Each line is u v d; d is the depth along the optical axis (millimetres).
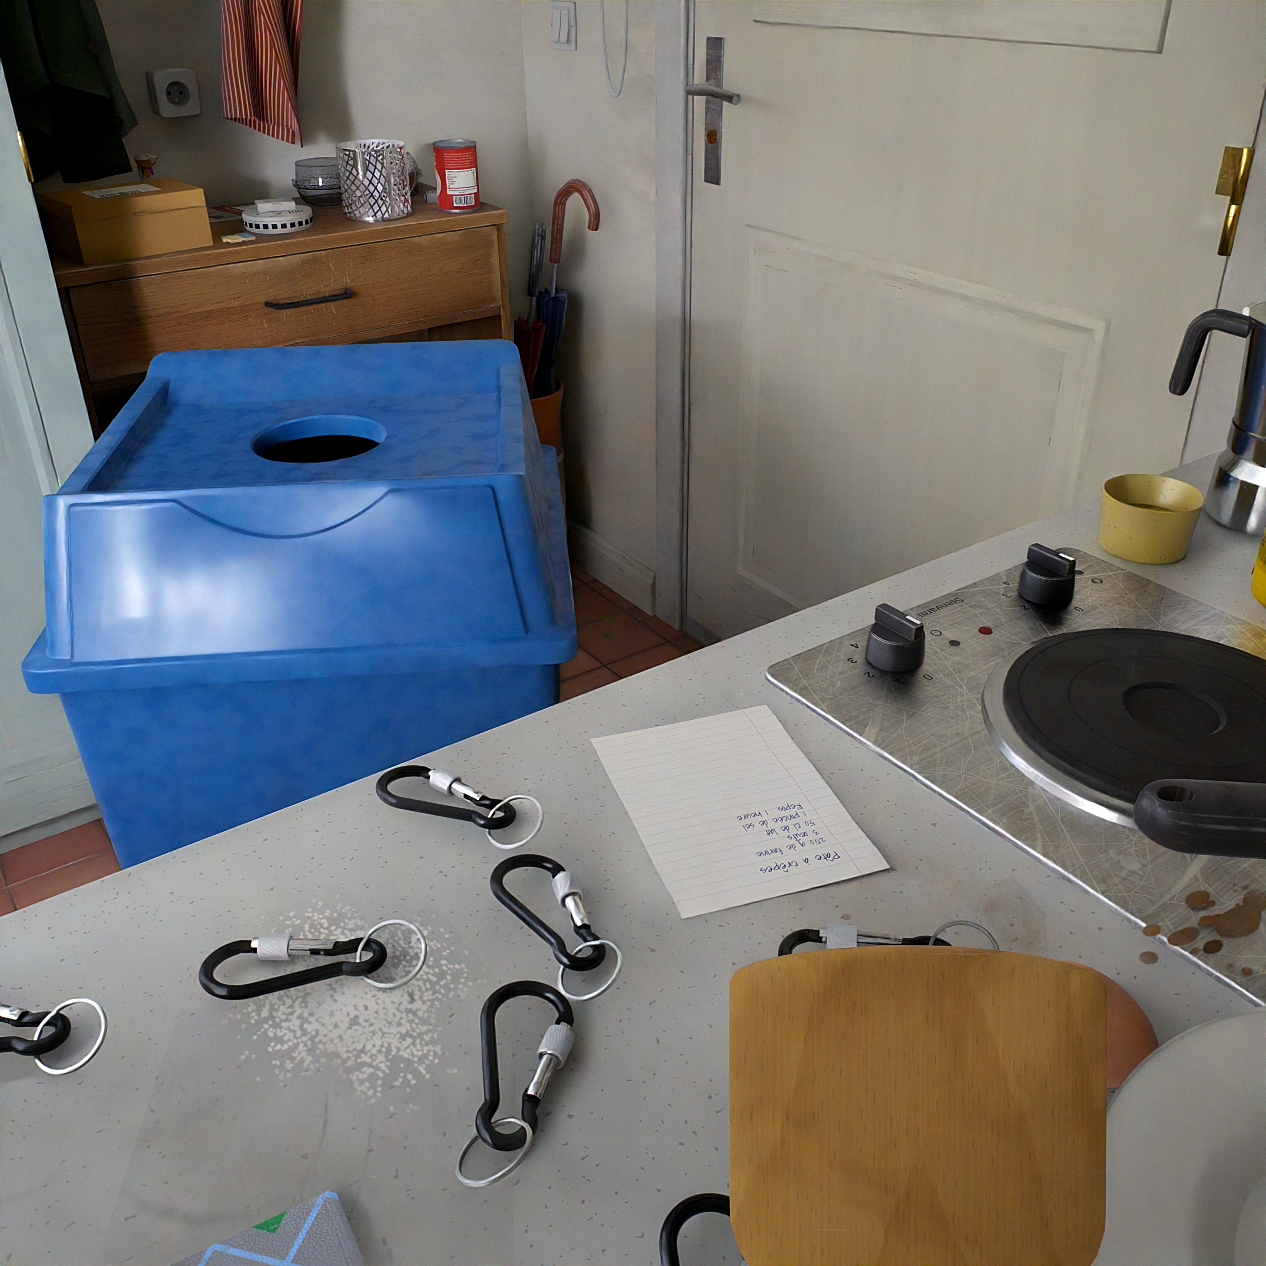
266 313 1969
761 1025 179
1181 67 1357
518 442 1228
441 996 510
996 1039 177
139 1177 437
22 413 1671
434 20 2288
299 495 1097
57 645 1125
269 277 1949
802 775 638
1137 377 1516
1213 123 1347
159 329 1883
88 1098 467
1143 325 1489
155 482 1193
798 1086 179
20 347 1632
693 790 628
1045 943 535
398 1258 410
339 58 2216
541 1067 467
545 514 1348
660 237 2204
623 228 2314
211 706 1174
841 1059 178
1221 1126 341
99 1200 429
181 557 1099
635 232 2286
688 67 2027
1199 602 794
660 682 722
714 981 517
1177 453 1502
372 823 610
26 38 1729
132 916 553
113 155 1940
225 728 1189
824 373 1973
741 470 2228
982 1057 177
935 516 1865
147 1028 497
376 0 2212
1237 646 745
